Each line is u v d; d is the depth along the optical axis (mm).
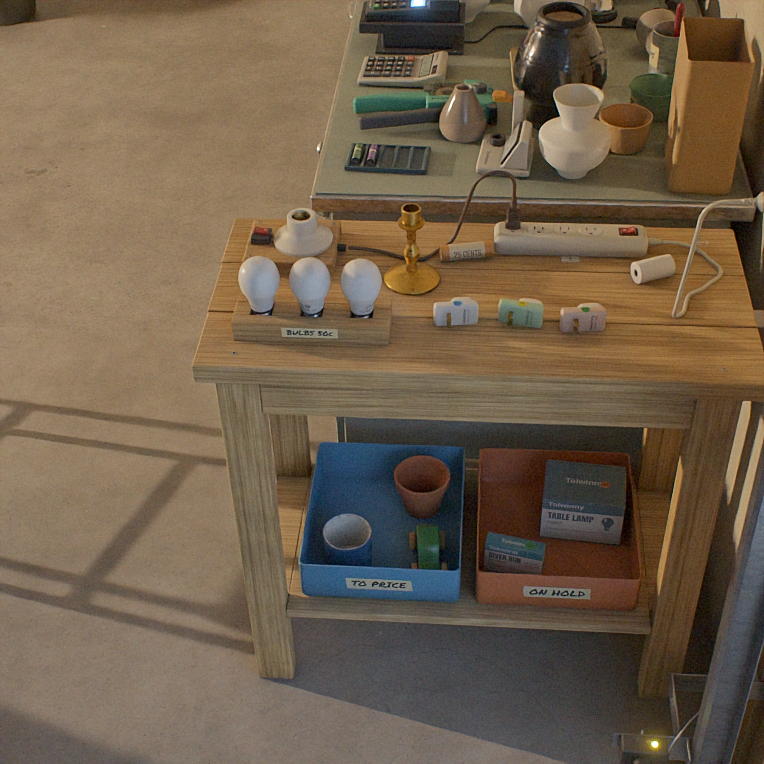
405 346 1712
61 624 2283
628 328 1731
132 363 2869
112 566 2389
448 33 2335
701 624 2245
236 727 2103
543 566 2085
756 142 1997
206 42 4193
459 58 2354
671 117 1996
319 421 2697
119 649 2236
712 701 1756
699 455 1740
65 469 2601
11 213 3386
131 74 4021
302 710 2125
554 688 2147
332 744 2072
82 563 2397
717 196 1953
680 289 1677
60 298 3074
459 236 1920
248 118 3770
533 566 2055
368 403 1730
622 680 2156
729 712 1814
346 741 2076
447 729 2089
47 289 3105
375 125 2126
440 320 1736
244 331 1720
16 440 2675
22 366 2871
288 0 4446
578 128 1943
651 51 2233
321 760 2049
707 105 1856
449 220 2021
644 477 2217
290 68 4025
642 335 1718
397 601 2056
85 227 3322
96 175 3531
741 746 1880
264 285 1677
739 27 1931
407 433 2345
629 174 2011
